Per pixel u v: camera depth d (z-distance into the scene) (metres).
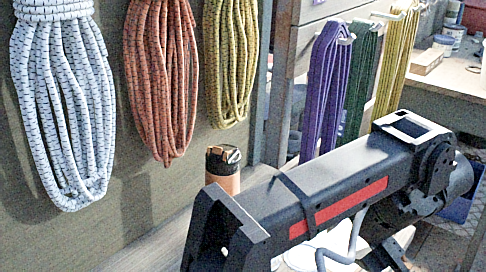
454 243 2.242
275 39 1.199
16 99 0.654
